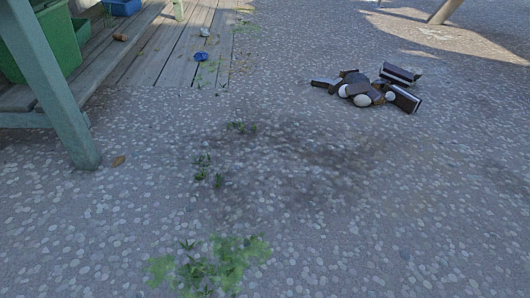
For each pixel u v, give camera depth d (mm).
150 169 701
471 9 2220
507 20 2021
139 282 493
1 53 623
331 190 682
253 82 1083
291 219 611
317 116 927
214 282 499
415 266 545
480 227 624
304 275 519
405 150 817
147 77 1067
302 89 1062
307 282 509
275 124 879
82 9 1299
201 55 1187
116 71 1090
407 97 953
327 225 605
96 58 814
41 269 500
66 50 707
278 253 549
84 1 1305
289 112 936
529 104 1073
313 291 498
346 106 986
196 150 765
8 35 462
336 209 639
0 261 507
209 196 647
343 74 1116
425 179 730
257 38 1452
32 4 589
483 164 788
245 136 824
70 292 474
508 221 641
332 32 1594
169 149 762
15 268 499
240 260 533
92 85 697
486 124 948
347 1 2189
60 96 550
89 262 515
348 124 902
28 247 530
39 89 530
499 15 2122
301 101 994
